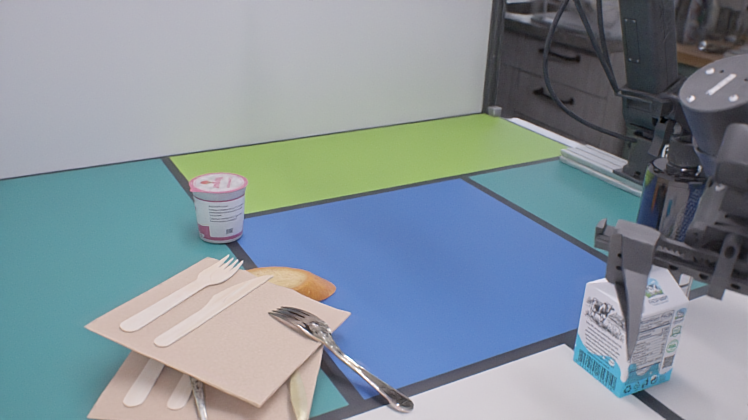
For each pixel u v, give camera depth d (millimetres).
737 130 420
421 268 797
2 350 634
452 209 950
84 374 606
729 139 421
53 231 855
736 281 463
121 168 1053
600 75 2296
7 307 699
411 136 1234
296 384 549
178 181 1013
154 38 1030
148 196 961
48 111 998
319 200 965
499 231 892
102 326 571
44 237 840
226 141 1147
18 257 793
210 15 1057
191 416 530
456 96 1340
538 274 792
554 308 727
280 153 1134
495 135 1254
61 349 638
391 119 1288
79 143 1036
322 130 1226
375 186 1018
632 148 1005
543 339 675
